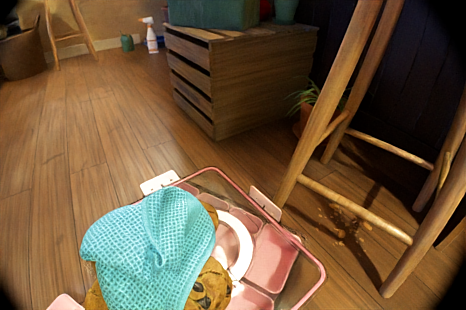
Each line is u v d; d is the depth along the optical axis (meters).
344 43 0.315
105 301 0.300
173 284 0.321
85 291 0.439
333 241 0.531
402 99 0.715
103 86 1.298
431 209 0.314
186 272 0.336
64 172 0.724
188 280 0.325
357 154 0.788
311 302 0.426
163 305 0.304
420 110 0.675
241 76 0.745
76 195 0.647
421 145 0.698
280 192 0.519
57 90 1.288
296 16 0.962
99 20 1.873
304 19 0.934
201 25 0.757
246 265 0.405
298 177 0.476
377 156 0.778
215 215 0.462
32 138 0.887
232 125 0.849
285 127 0.926
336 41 0.849
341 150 0.806
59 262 0.485
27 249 0.503
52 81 1.421
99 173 0.721
